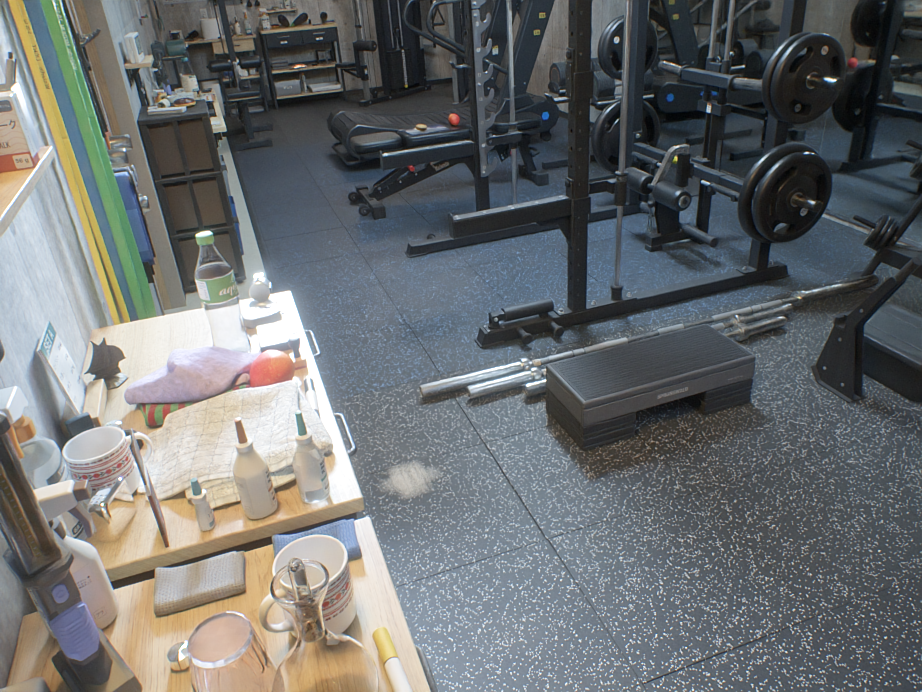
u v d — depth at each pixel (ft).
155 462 3.534
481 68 12.078
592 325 10.428
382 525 7.063
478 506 7.211
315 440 3.487
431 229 14.485
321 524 3.268
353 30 28.208
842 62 9.504
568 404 7.935
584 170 9.384
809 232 13.003
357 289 12.116
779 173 9.886
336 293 12.029
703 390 8.104
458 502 7.283
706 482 7.299
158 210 11.182
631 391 7.721
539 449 7.957
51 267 4.315
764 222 10.177
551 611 6.020
